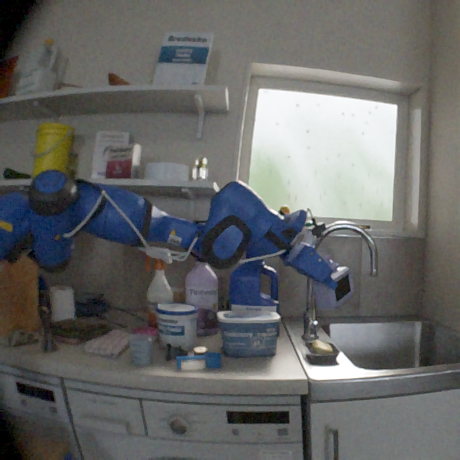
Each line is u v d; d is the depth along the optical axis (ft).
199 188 3.532
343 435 2.623
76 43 3.333
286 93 4.955
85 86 3.480
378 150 5.438
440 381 2.881
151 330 2.939
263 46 4.334
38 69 2.700
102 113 3.620
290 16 4.430
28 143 3.178
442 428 2.913
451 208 4.524
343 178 5.274
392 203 5.526
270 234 2.517
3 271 1.890
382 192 5.473
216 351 2.891
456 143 4.441
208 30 4.058
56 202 1.541
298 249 2.622
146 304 3.905
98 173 3.424
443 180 4.727
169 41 3.398
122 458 2.095
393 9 4.932
